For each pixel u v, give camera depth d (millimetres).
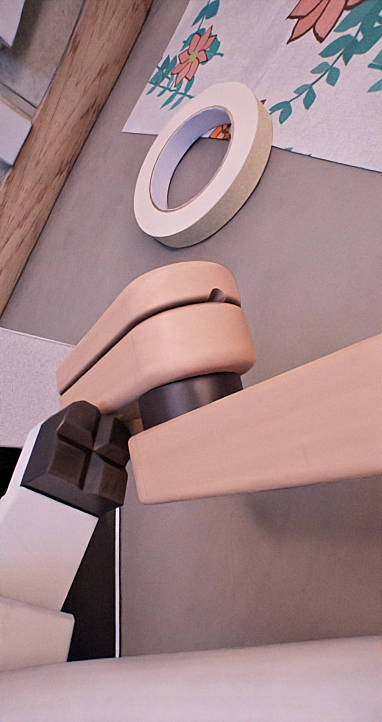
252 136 239
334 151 217
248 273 236
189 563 207
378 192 193
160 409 74
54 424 80
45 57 426
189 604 200
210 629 188
